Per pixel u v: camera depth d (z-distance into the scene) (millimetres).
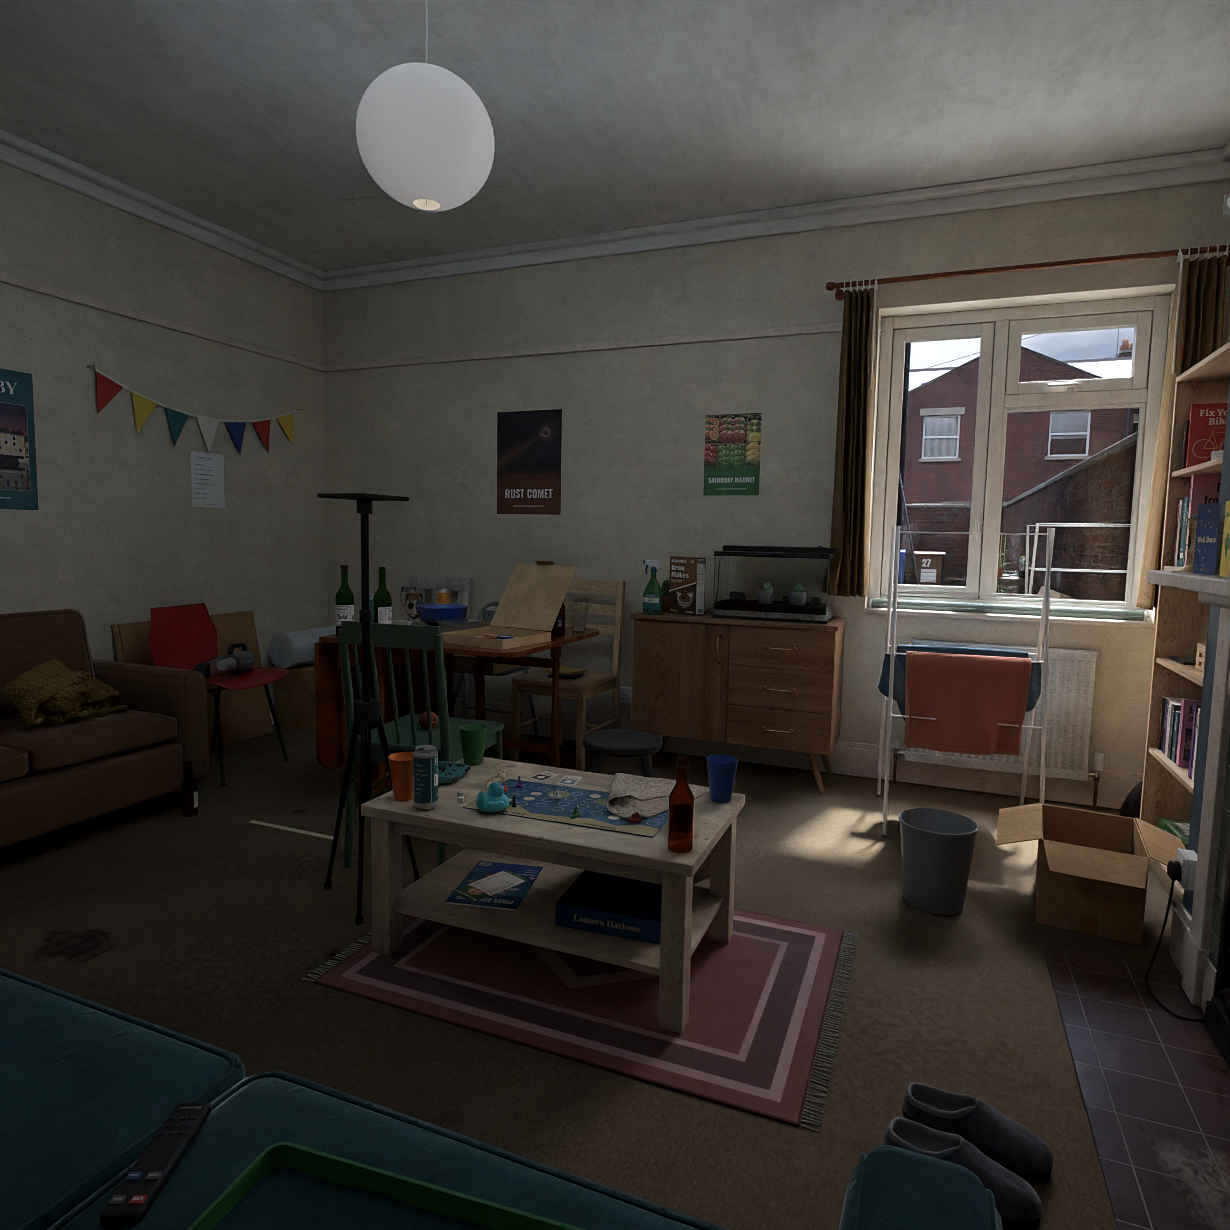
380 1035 1836
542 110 2969
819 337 3859
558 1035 1840
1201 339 3184
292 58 2666
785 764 4073
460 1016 1905
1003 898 2607
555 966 2136
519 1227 821
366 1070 1715
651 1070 1725
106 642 3782
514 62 2669
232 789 3556
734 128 3074
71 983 2017
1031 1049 1827
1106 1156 1502
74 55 2665
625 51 2597
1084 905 2375
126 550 3852
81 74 2777
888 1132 1496
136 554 3902
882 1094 1670
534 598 3441
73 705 2927
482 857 2510
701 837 1954
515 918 2114
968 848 2452
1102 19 2385
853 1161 1487
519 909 2165
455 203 2257
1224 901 1865
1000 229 3527
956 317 3766
